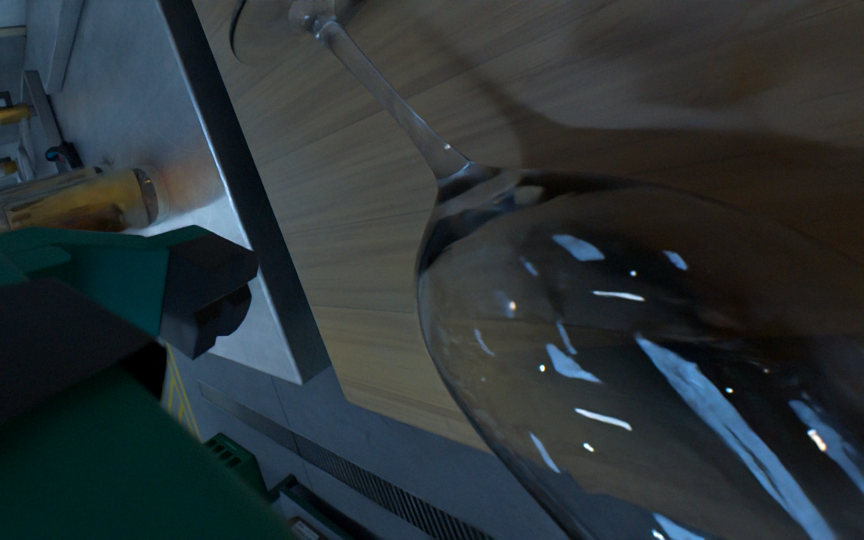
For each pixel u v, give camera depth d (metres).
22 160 0.837
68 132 0.718
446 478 1.126
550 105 0.124
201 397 2.736
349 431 1.445
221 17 0.252
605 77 0.112
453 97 0.147
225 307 0.067
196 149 0.326
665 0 0.099
